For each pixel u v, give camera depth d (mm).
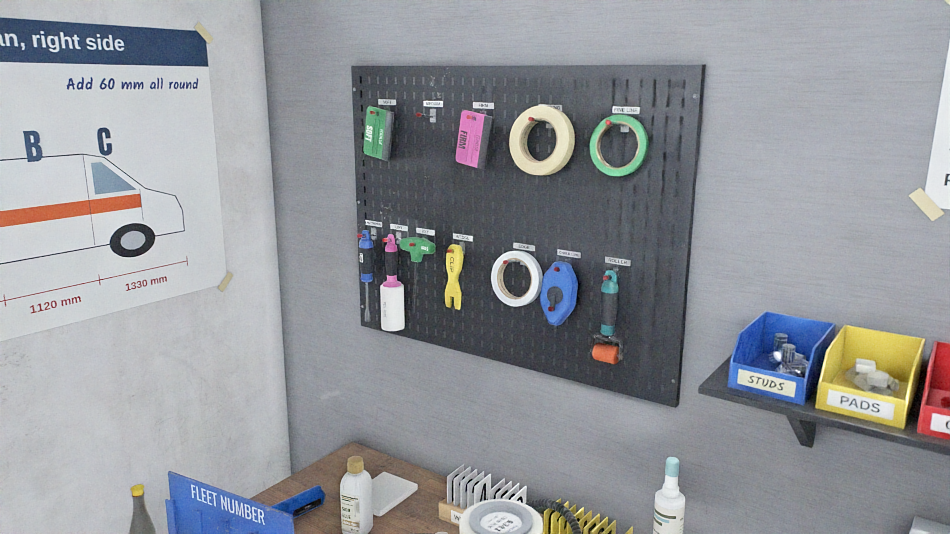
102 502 1631
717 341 1299
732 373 1090
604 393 1450
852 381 1113
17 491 1481
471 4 1445
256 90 1799
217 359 1820
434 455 1750
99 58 1485
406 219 1631
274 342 1960
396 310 1647
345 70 1666
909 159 1082
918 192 1082
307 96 1751
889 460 1180
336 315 1847
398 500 1617
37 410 1488
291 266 1907
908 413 1011
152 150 1602
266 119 1835
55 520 1552
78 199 1490
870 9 1072
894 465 1177
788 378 1044
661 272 1315
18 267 1419
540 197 1425
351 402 1880
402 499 1629
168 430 1737
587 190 1365
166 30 1590
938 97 1048
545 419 1544
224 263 1794
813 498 1260
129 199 1576
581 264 1422
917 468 1159
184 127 1656
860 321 1162
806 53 1129
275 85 1805
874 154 1105
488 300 1547
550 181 1406
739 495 1334
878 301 1142
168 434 1739
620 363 1398
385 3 1564
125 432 1649
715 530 1375
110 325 1584
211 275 1769
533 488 1599
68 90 1446
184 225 1691
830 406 1020
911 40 1052
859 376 1062
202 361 1785
